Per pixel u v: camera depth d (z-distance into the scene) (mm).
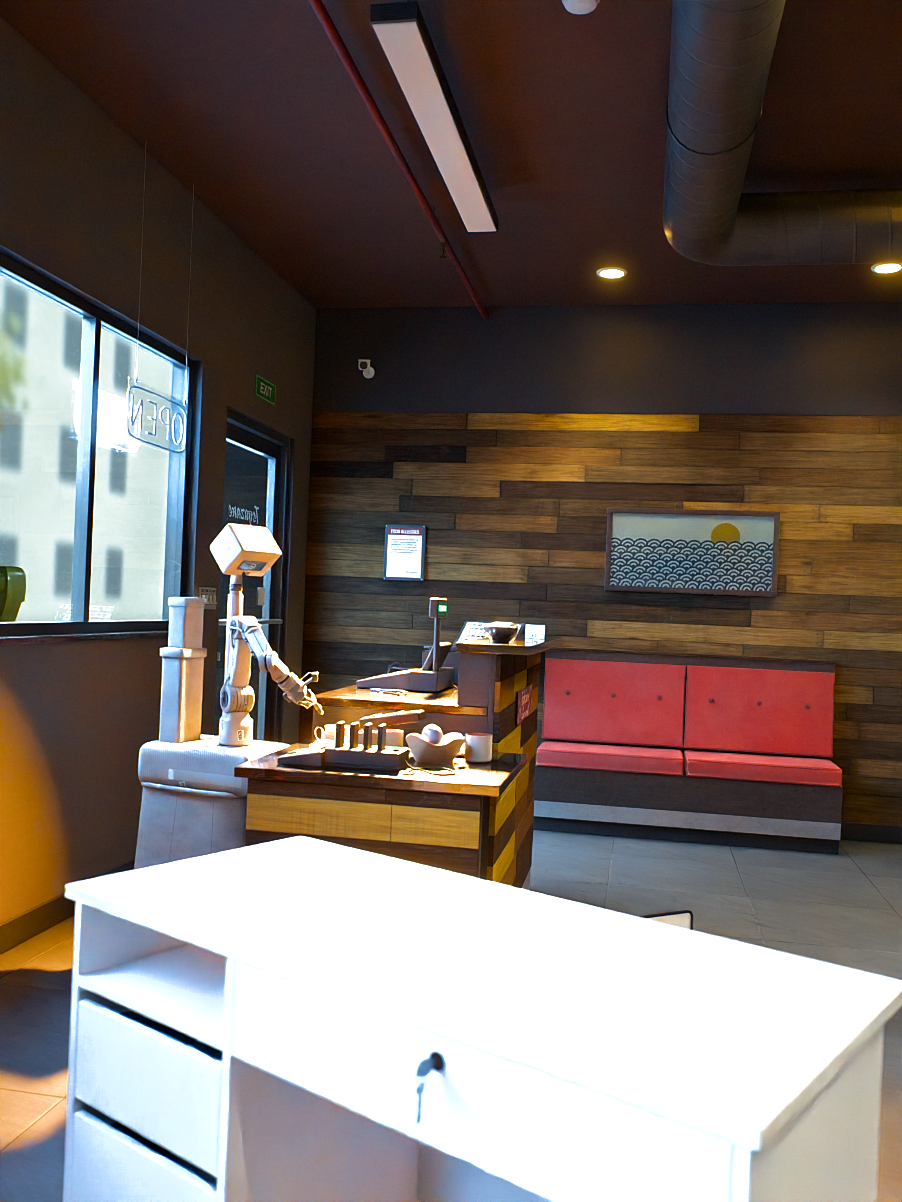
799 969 1352
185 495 4794
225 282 5026
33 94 3438
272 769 2784
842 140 3858
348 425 6345
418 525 6245
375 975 1266
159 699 4522
